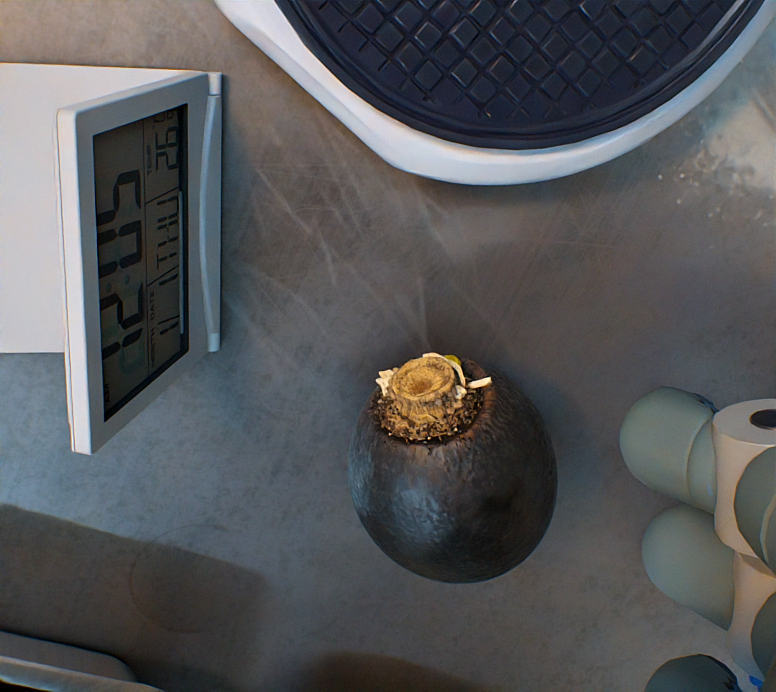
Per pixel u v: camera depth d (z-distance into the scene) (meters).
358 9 0.318
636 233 0.432
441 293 0.423
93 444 0.323
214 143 0.370
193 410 0.419
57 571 0.435
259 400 0.424
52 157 0.365
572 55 0.337
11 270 0.378
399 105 0.331
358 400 0.434
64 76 0.355
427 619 0.489
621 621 0.516
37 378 0.399
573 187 0.417
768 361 0.473
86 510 0.426
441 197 0.406
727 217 0.438
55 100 0.358
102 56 0.358
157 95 0.327
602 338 0.448
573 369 0.451
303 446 0.437
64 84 0.356
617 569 0.502
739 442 0.193
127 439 0.418
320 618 0.475
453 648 0.499
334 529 0.457
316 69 0.328
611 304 0.443
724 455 0.198
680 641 0.531
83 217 0.295
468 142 0.340
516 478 0.370
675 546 0.235
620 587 0.507
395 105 0.331
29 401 0.402
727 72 0.365
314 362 0.423
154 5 0.356
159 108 0.329
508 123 0.341
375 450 0.374
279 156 0.386
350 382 0.430
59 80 0.355
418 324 0.426
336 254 0.406
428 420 0.364
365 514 0.388
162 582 0.448
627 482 0.482
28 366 0.397
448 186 0.405
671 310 0.450
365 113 0.337
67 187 0.290
